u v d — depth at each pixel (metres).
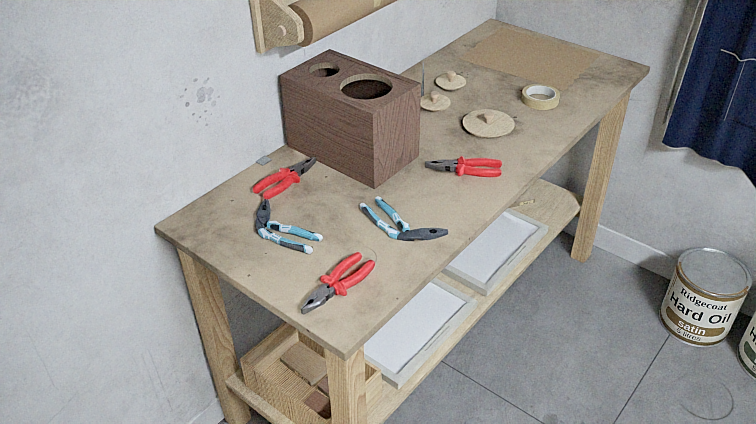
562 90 1.884
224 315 1.674
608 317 2.243
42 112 1.167
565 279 2.381
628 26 2.014
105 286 1.436
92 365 1.496
